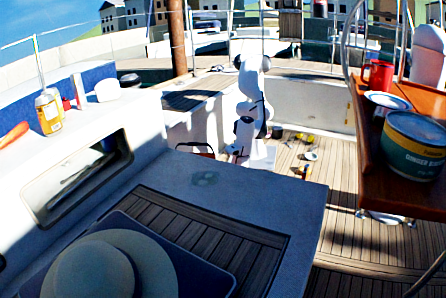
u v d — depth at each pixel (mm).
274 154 1636
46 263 442
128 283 334
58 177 734
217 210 631
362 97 544
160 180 764
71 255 331
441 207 190
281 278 432
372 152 314
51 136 538
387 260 790
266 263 471
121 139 975
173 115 1270
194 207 664
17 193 407
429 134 240
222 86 1728
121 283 317
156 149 886
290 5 1904
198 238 548
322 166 1485
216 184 732
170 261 428
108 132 655
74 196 641
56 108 532
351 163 1482
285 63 6326
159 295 355
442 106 494
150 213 629
